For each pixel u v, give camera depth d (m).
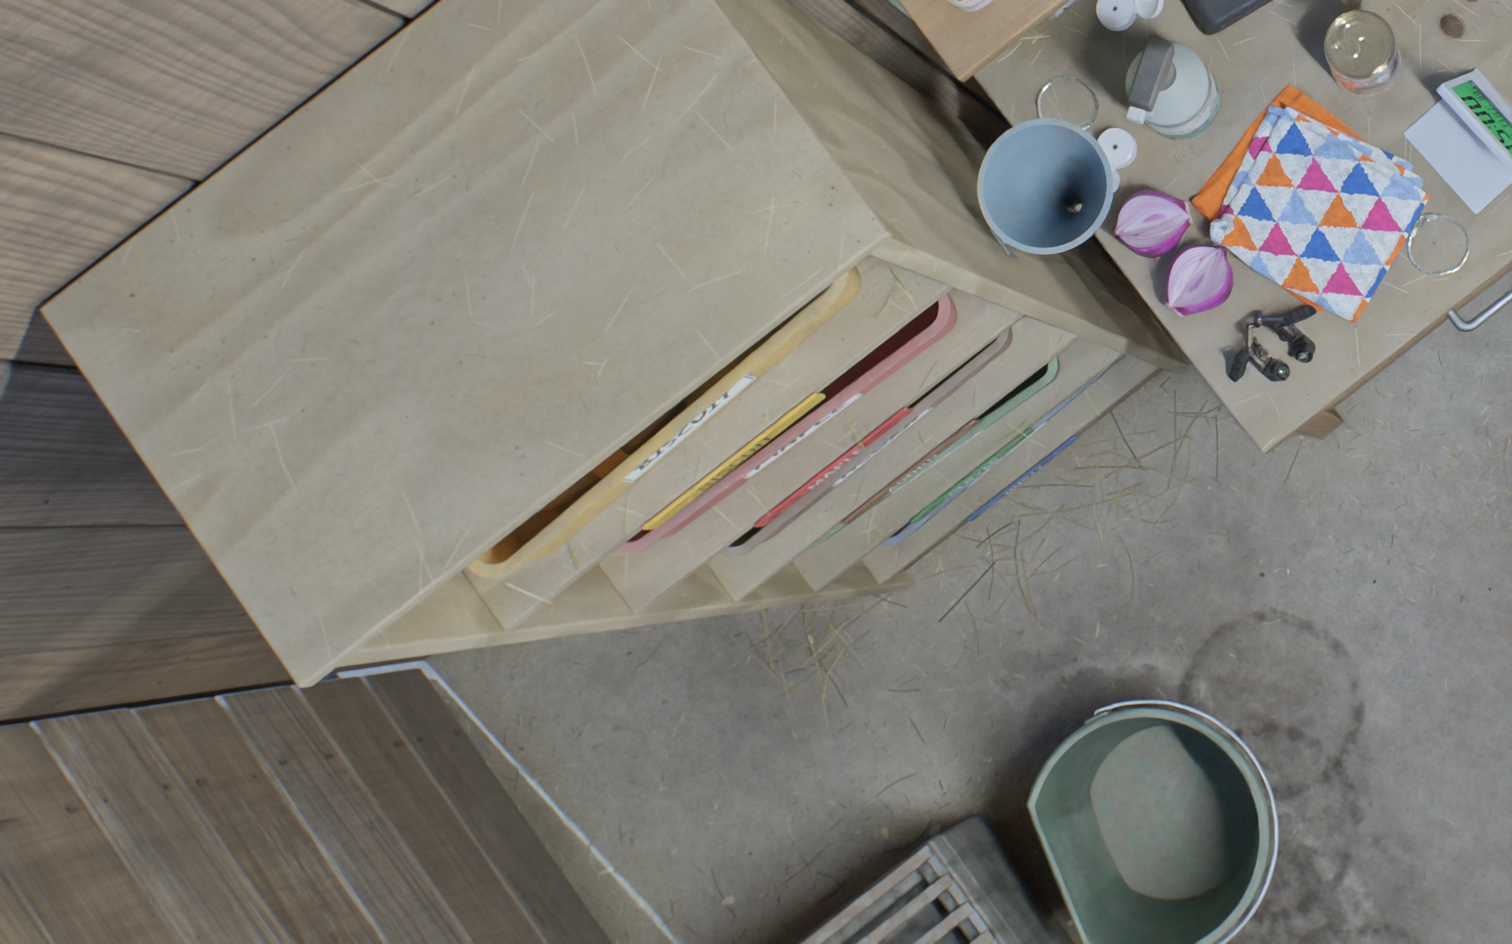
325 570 1.896
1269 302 2.859
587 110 1.926
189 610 2.815
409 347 1.912
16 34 1.601
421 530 1.895
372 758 3.410
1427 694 3.660
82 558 2.458
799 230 1.904
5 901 2.513
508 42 1.936
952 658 3.711
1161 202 2.827
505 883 3.510
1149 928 3.485
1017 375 2.888
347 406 1.910
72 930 2.577
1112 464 3.730
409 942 3.159
